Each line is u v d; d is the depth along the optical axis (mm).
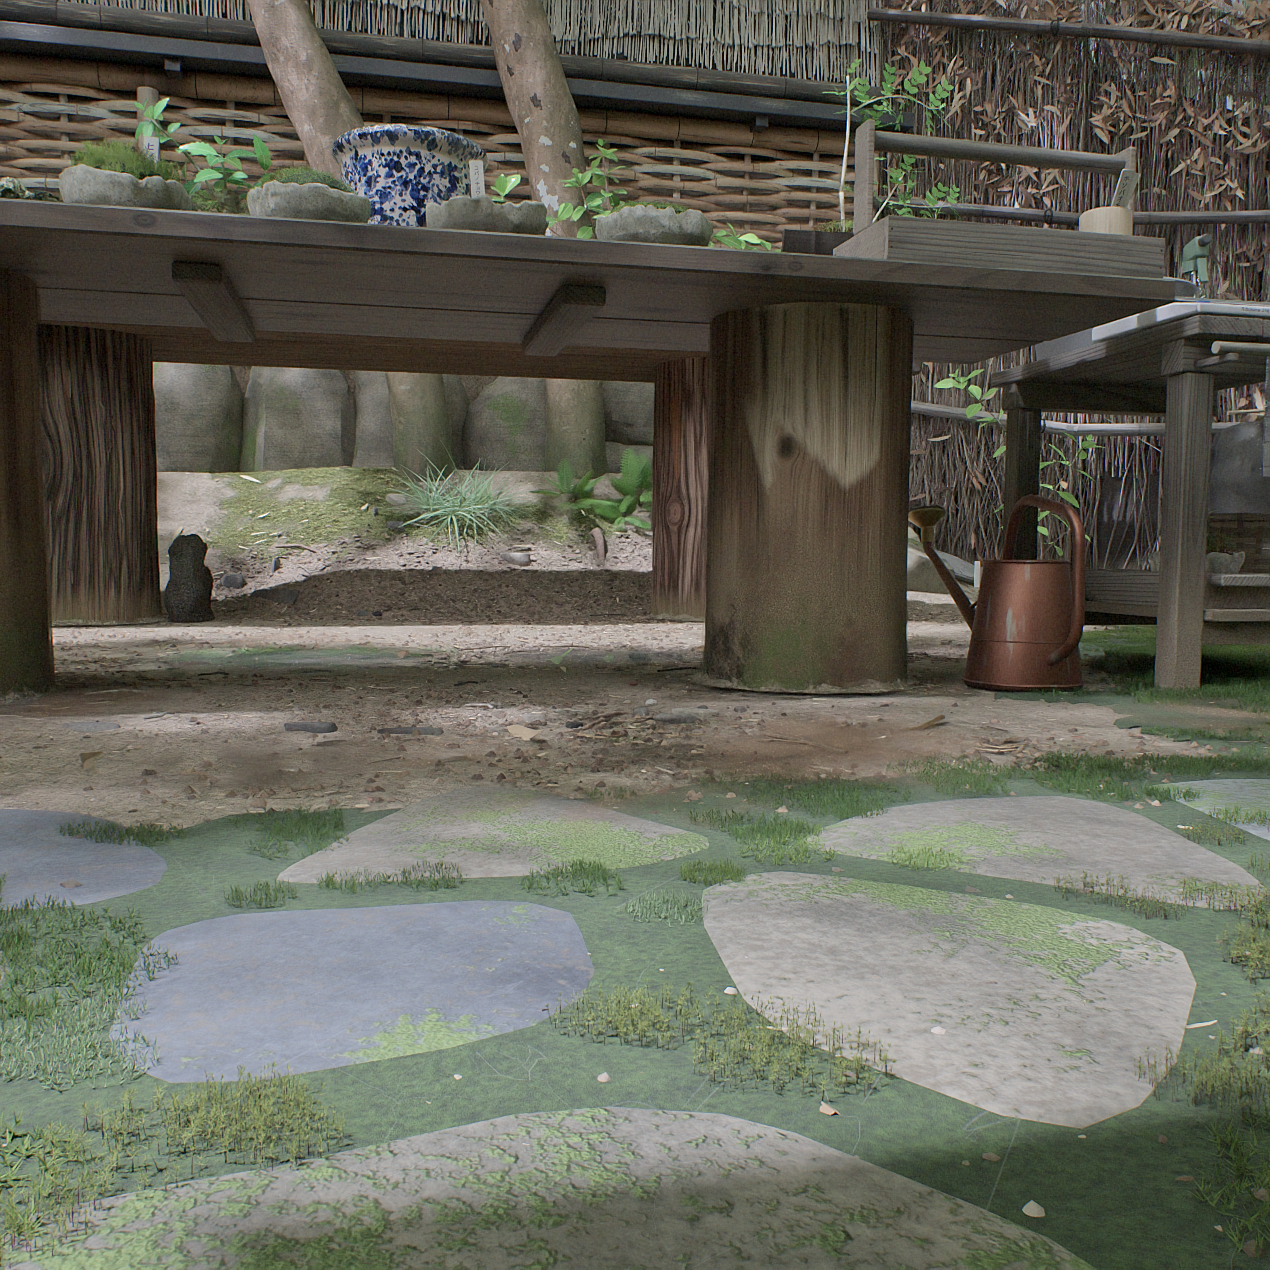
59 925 520
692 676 1589
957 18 4073
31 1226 294
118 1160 319
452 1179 317
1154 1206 308
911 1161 330
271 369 3799
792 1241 289
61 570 2527
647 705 1299
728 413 1462
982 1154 334
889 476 1440
